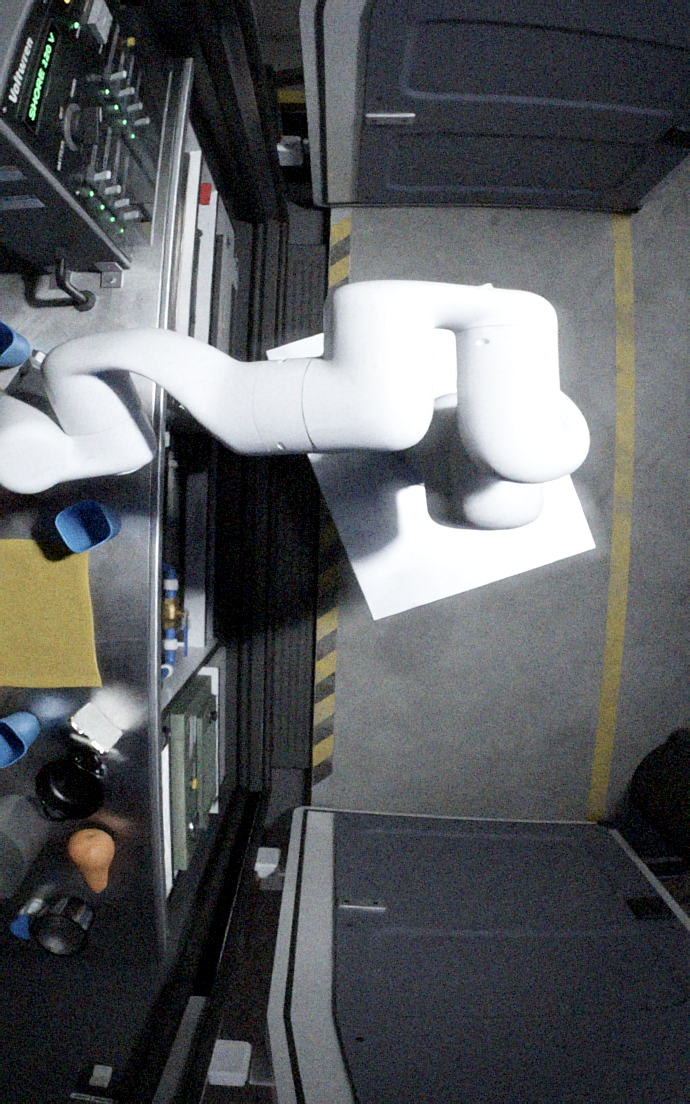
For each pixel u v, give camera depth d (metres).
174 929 1.384
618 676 2.141
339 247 2.058
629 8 0.953
